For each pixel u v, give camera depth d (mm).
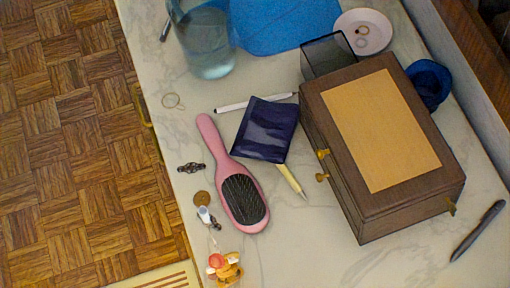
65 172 2159
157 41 1279
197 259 1081
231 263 981
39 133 2232
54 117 2255
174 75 1242
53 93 2299
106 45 2371
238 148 1152
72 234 2062
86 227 2068
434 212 1055
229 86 1221
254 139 1129
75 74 2326
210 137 1157
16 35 2423
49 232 2071
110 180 2133
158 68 1251
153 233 2042
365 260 1057
